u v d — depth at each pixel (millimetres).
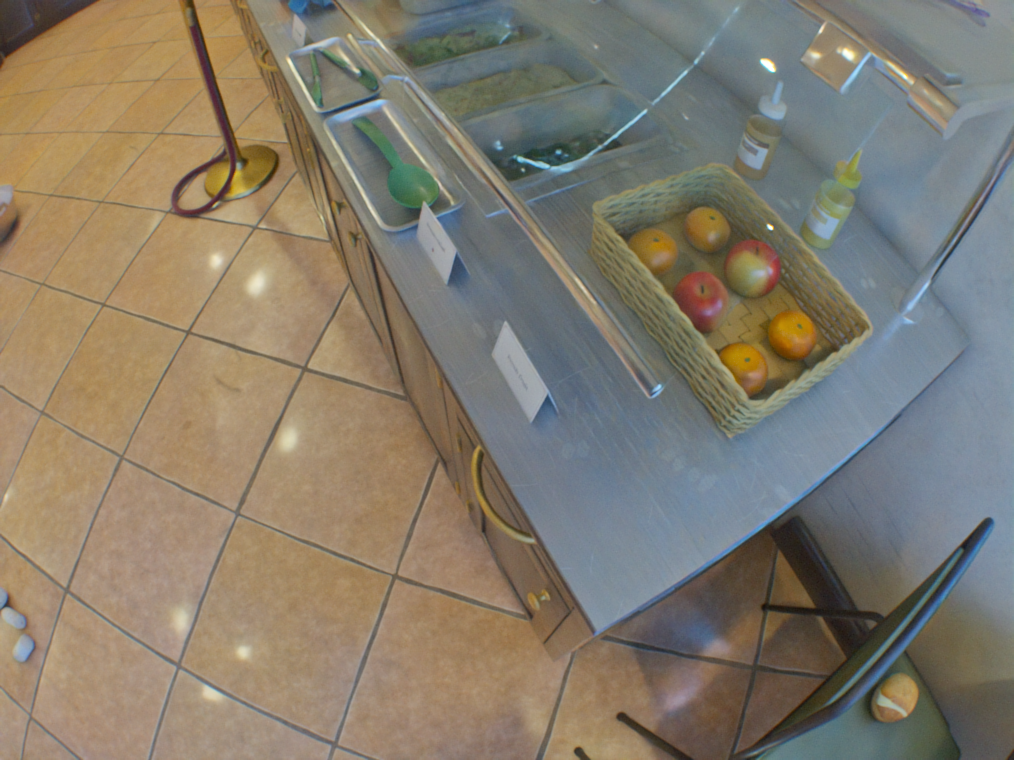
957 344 688
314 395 1603
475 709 1217
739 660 1266
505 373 642
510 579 1204
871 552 1084
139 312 1741
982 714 796
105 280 1815
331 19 1072
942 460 825
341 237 1401
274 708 1188
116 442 1509
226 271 1823
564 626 863
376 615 1321
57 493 1414
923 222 702
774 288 677
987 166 549
